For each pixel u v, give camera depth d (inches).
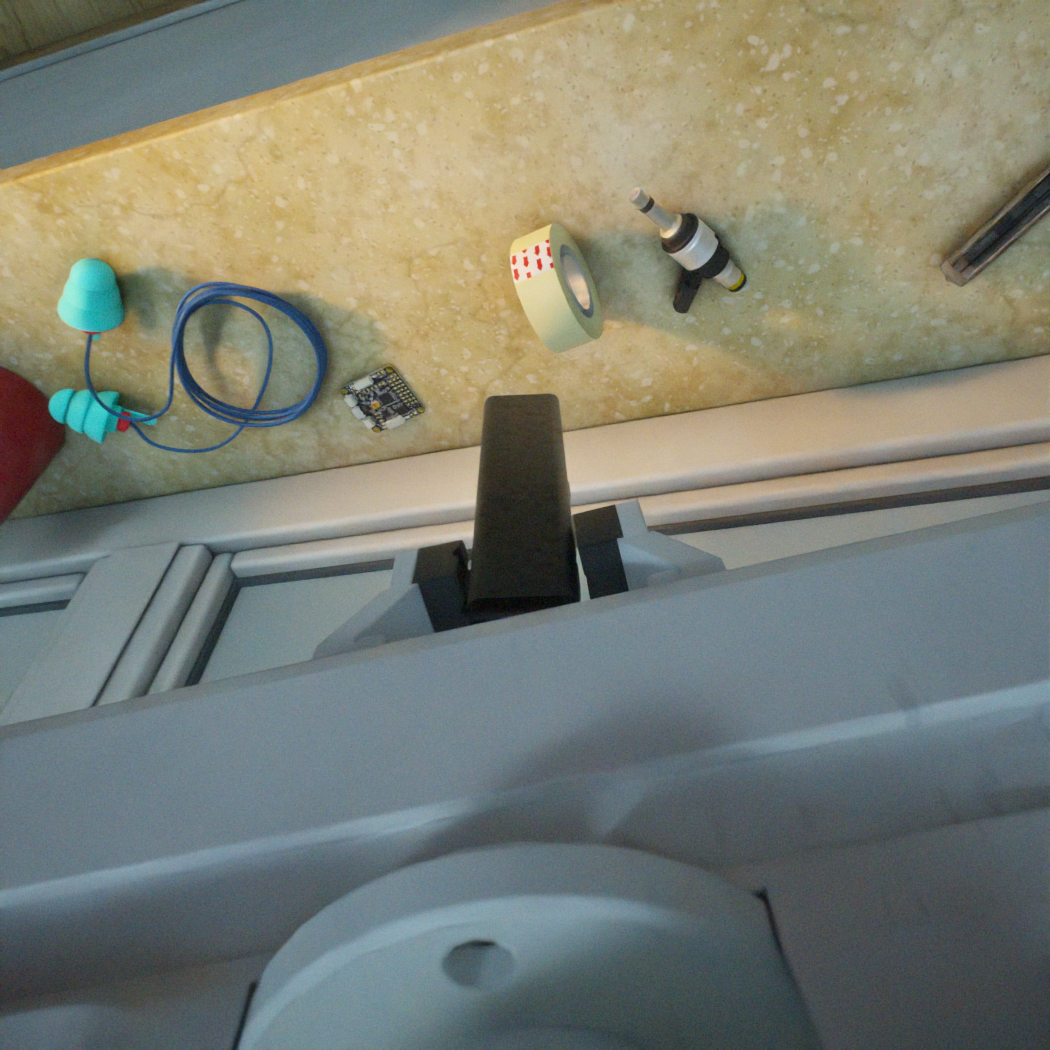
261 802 4.31
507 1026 3.04
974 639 4.13
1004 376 15.78
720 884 3.09
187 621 17.92
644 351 16.90
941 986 2.77
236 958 3.62
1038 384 15.38
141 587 18.36
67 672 16.97
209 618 18.12
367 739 4.54
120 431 19.93
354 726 4.66
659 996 2.99
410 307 16.77
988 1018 2.68
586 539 6.62
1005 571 4.52
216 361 18.20
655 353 16.90
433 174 14.85
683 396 17.55
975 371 16.10
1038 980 2.72
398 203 15.29
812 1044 3.11
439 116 14.16
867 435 15.67
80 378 18.94
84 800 4.65
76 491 21.54
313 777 4.38
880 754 3.77
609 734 4.15
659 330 16.53
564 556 6.73
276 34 27.63
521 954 2.89
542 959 2.90
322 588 18.40
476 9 21.66
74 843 4.36
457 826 3.98
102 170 15.46
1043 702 3.81
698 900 2.96
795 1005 3.02
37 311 17.79
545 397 9.42
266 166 15.07
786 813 3.61
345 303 16.86
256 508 19.59
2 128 29.55
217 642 18.08
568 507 7.46
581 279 15.23
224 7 36.71
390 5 25.59
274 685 5.19
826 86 13.22
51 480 21.36
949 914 2.94
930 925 2.92
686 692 4.28
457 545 7.04
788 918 3.08
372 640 5.94
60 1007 3.00
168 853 4.14
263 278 16.66
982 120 13.32
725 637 4.59
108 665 16.79
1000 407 15.23
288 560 18.58
